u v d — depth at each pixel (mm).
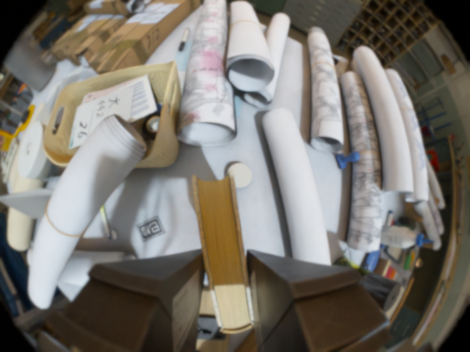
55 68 262
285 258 66
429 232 297
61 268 125
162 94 272
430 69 682
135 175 273
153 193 274
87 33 225
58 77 263
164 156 215
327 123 273
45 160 140
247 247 284
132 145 131
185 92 227
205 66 225
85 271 169
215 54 236
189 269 55
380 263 306
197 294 66
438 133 1188
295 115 340
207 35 244
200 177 291
